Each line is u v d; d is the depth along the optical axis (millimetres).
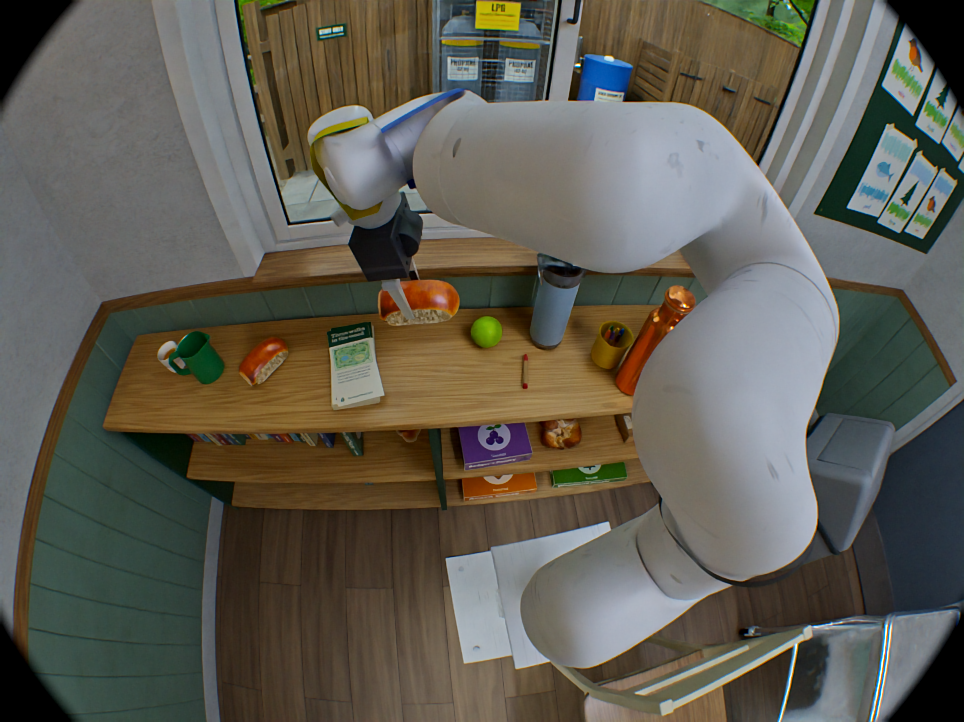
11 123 283
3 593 264
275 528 1344
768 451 108
